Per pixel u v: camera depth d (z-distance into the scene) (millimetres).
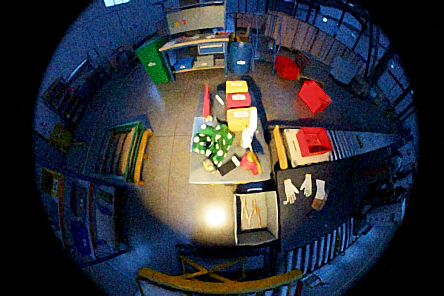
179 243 882
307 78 1989
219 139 559
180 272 652
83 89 1724
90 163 1230
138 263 636
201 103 749
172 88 1912
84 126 1572
